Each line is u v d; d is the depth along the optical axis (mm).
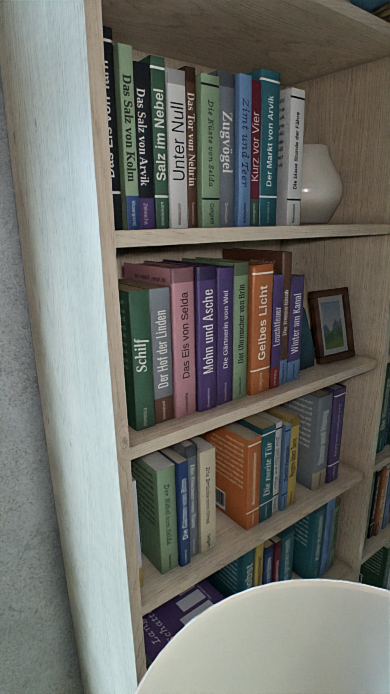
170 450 666
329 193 743
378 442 999
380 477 1057
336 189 749
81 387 564
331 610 390
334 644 411
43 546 833
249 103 558
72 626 921
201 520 694
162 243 498
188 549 684
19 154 591
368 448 913
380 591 361
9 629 828
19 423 750
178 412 612
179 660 345
